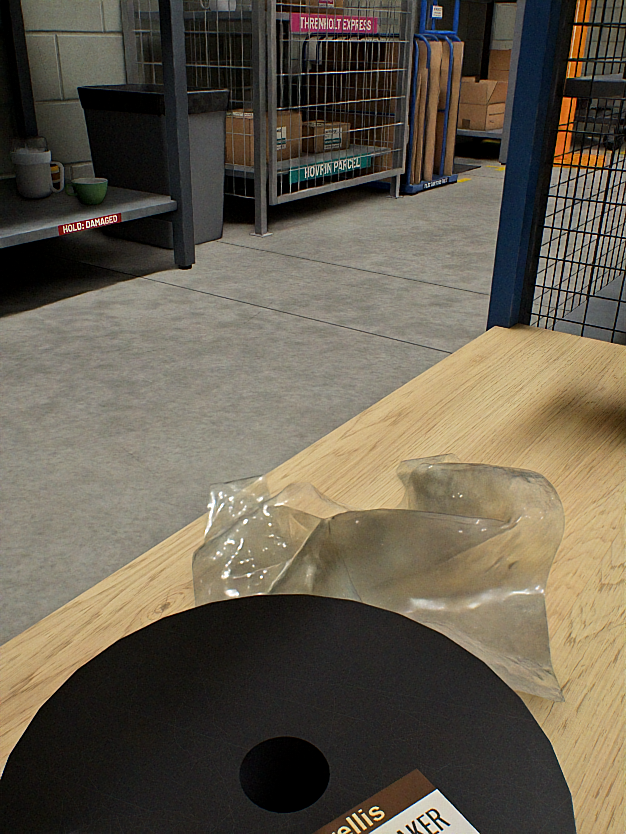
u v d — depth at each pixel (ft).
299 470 2.778
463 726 1.215
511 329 4.161
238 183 11.201
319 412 4.652
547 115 3.991
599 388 3.472
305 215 9.757
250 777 1.192
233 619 1.429
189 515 3.636
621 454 2.920
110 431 4.390
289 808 1.263
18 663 1.909
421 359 5.443
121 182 8.154
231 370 5.214
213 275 7.265
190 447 4.234
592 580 2.236
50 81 8.337
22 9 7.869
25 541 3.431
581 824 1.539
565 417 3.200
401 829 1.054
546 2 3.511
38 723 1.208
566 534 2.442
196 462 4.087
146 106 7.487
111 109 7.807
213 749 1.169
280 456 4.158
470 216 9.850
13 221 6.275
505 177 3.896
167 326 5.980
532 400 3.346
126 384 4.981
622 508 2.583
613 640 2.013
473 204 10.566
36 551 3.366
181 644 1.369
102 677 1.296
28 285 6.893
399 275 7.358
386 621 1.430
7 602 3.063
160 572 2.240
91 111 8.017
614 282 5.830
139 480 3.914
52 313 6.217
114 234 8.551
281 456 4.158
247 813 1.073
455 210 10.179
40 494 3.782
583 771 1.651
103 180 6.986
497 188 11.727
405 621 1.431
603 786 1.619
